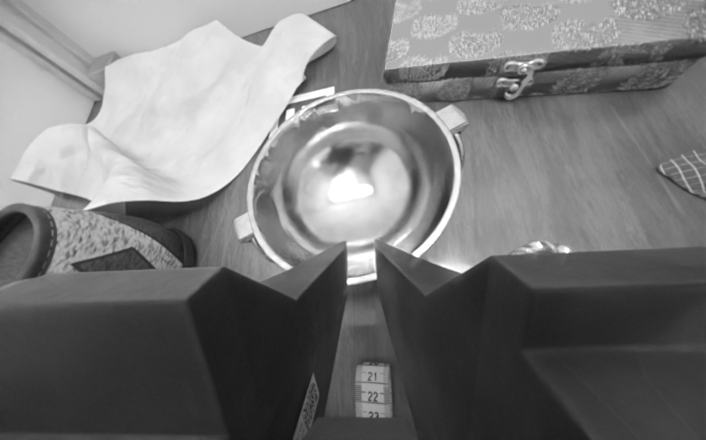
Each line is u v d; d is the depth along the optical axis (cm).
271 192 17.0
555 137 18.2
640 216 15.3
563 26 16.8
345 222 18.8
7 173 28.6
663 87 17.3
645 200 15.5
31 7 29.5
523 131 19.0
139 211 27.2
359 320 17.5
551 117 18.8
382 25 27.1
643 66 16.2
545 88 18.9
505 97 19.6
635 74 16.8
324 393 6.2
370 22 27.8
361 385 14.3
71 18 30.7
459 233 17.7
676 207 15.0
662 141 16.3
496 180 18.3
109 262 16.2
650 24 15.3
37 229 13.6
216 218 24.0
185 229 24.6
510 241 16.7
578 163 17.2
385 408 13.6
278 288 5.1
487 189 18.2
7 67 29.6
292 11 30.8
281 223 16.9
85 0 29.0
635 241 14.9
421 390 5.0
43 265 13.5
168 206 26.3
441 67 18.8
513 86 18.4
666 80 16.8
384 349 16.5
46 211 14.7
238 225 14.5
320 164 19.3
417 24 20.5
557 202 16.7
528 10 18.0
